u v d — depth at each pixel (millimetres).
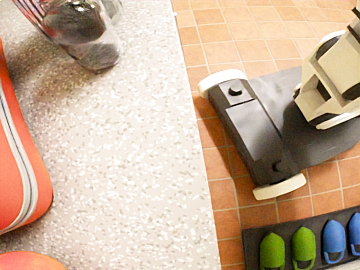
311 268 885
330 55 454
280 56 1173
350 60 409
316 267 883
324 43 471
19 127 164
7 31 229
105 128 184
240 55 1190
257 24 1238
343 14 1225
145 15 210
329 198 975
